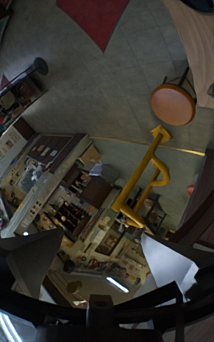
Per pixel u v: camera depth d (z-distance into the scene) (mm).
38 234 91
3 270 50
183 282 59
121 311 51
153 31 707
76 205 4807
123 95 1545
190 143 1544
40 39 1180
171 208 3499
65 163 2659
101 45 1047
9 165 4474
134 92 1422
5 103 1781
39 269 79
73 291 1560
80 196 4552
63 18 820
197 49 201
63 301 1186
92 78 1536
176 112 859
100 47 1076
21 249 63
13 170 4149
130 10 591
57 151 3158
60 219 4538
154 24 641
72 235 3964
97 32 912
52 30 1007
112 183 3485
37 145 4168
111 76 1378
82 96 1938
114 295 3290
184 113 825
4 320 618
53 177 2540
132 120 1834
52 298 1124
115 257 5393
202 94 300
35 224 5224
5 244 59
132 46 933
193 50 210
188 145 1590
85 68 1431
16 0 465
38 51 1407
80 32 967
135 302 59
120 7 585
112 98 1681
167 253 82
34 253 75
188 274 58
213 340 170
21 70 1987
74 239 4077
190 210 1166
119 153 2783
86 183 4828
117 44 976
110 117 2034
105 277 4247
